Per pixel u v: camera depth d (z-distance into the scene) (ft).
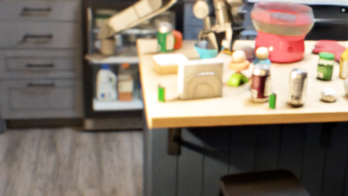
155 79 7.063
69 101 11.921
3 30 11.001
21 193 9.753
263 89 6.643
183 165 7.270
